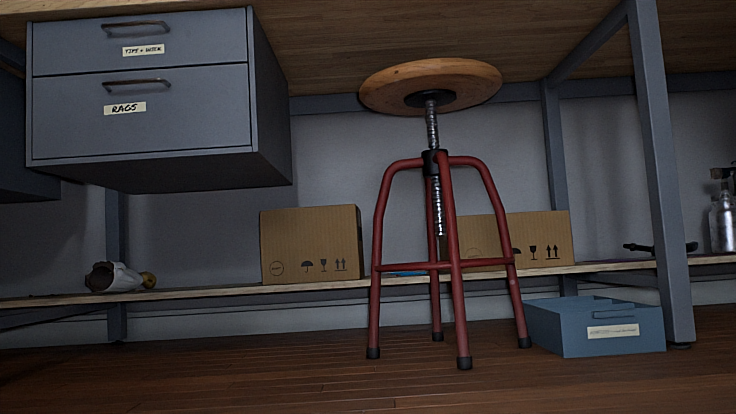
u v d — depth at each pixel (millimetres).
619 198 1668
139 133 1038
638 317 1004
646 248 1483
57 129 1039
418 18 1172
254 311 1628
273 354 1247
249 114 1041
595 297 1300
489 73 1069
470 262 1000
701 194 1668
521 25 1242
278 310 1627
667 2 1162
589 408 687
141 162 1066
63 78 1049
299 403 803
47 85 1048
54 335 1624
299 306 1634
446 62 1024
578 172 1676
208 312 1633
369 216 1667
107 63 1051
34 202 1677
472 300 1627
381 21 1176
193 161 1090
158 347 1469
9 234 1668
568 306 1209
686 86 1669
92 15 1059
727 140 1683
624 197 1668
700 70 1657
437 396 794
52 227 1669
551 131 1614
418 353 1147
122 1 1027
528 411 691
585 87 1670
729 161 1677
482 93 1177
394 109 1263
